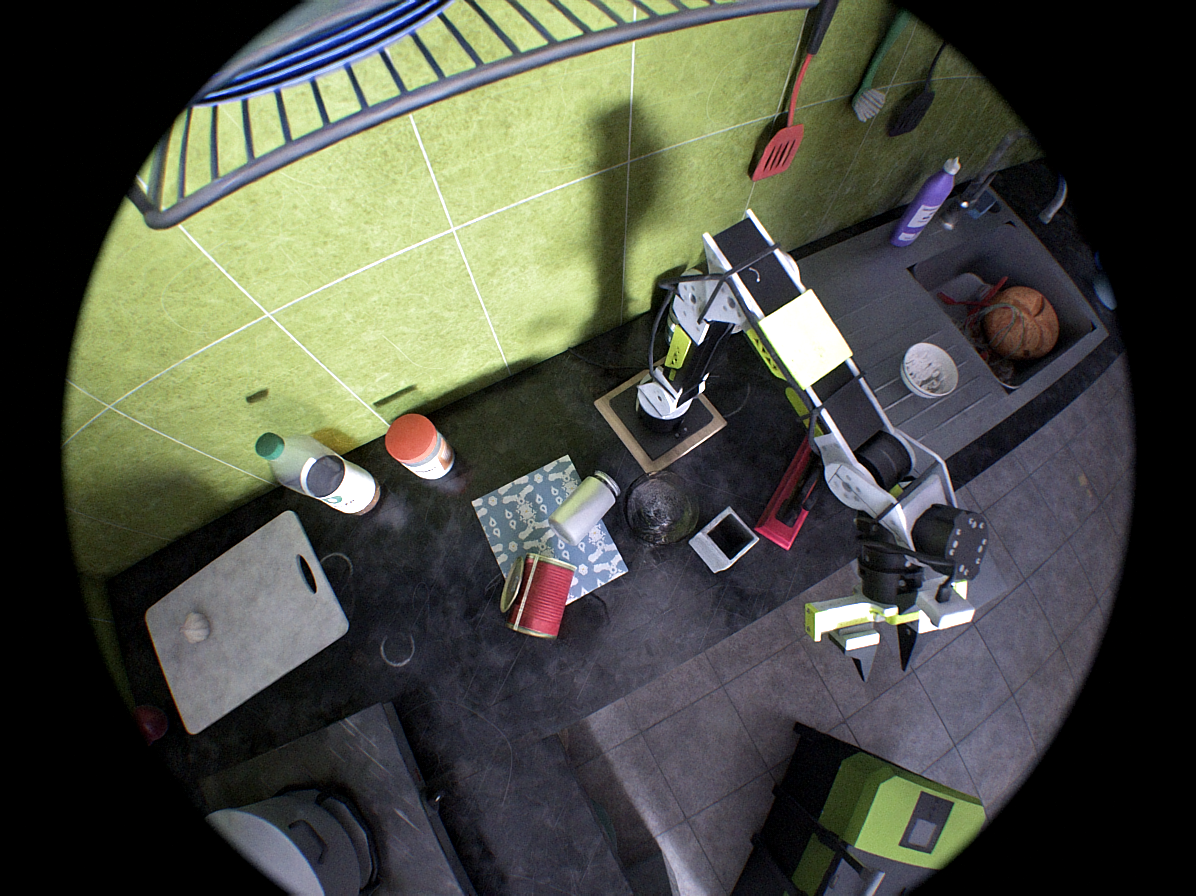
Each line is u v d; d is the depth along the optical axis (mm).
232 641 751
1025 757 1329
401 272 583
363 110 201
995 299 1087
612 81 484
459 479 855
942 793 935
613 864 648
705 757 1398
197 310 472
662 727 1431
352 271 543
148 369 494
